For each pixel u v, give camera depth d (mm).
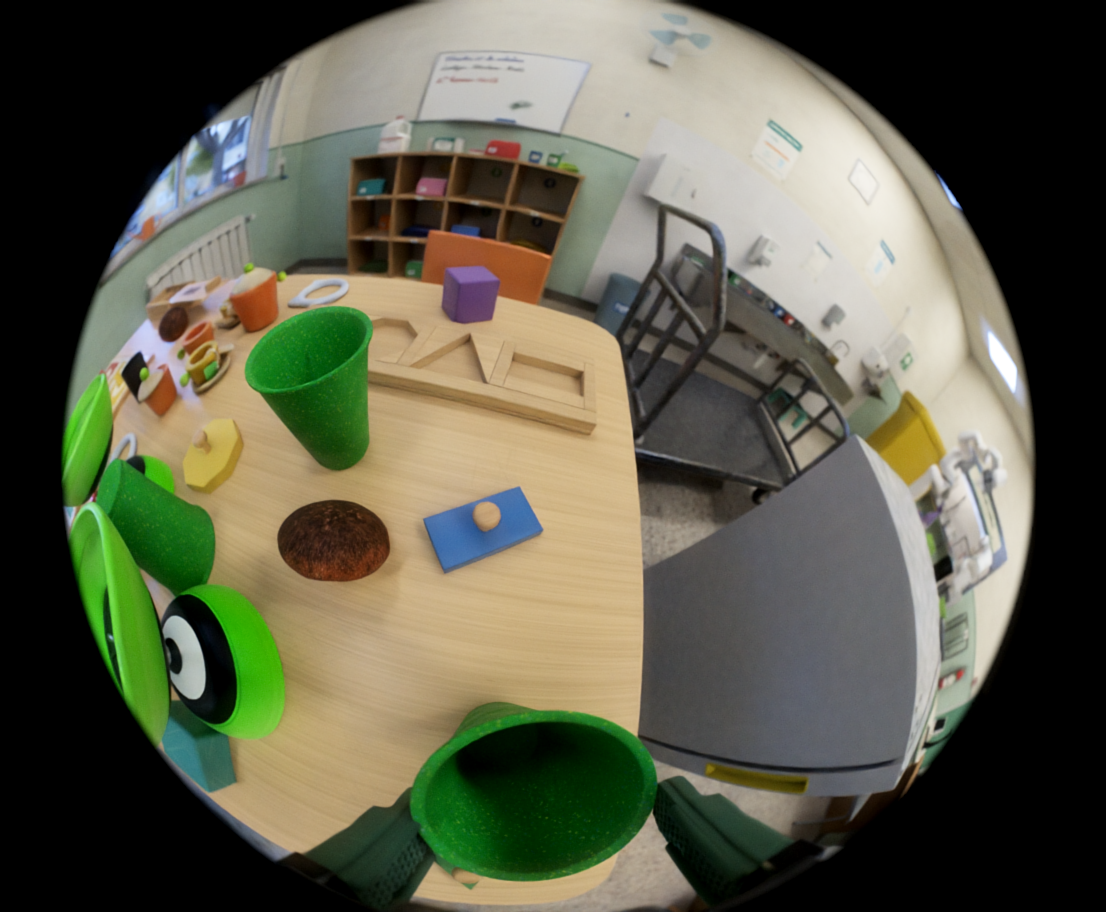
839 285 1276
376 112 641
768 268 1431
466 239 590
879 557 167
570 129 925
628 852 334
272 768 53
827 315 1515
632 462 284
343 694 115
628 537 237
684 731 345
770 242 1193
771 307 1532
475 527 193
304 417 128
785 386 2250
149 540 54
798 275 1378
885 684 93
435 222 1441
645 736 427
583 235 1546
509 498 212
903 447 1401
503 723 66
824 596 226
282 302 281
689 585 480
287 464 181
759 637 300
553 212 1334
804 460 1935
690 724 342
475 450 242
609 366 367
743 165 871
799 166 679
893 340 1358
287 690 99
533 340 353
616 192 1265
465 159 989
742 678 296
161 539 66
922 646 80
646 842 365
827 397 952
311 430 140
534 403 265
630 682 170
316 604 141
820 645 204
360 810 64
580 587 203
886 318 1241
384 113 670
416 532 191
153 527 59
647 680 500
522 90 674
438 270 655
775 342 1517
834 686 157
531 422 276
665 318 1983
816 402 2298
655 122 795
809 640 222
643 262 1649
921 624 96
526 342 316
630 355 1054
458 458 233
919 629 90
